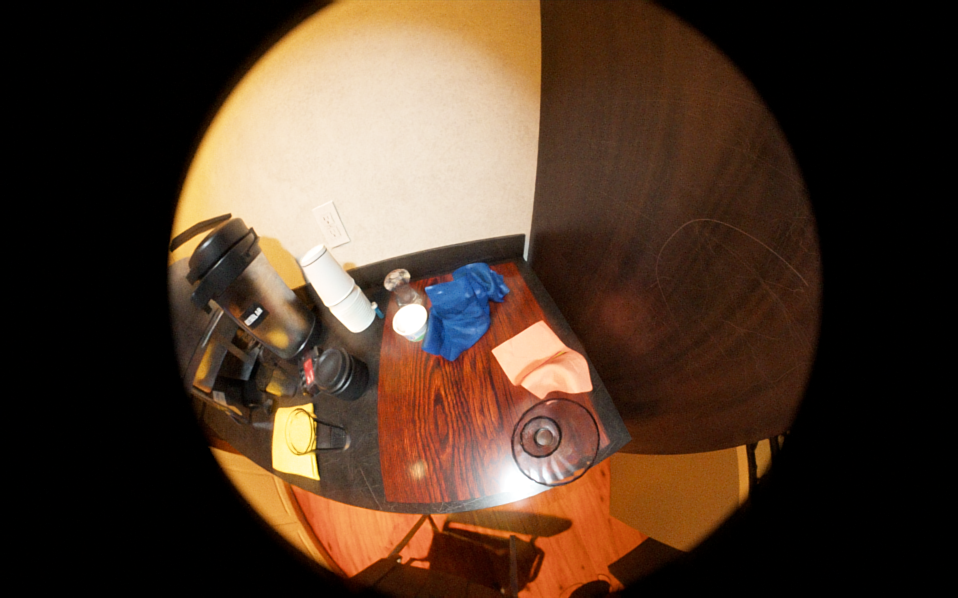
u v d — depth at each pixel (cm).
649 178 12.4
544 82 19.0
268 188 14.2
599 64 8.5
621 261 20.4
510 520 39.0
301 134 12.3
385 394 23.5
